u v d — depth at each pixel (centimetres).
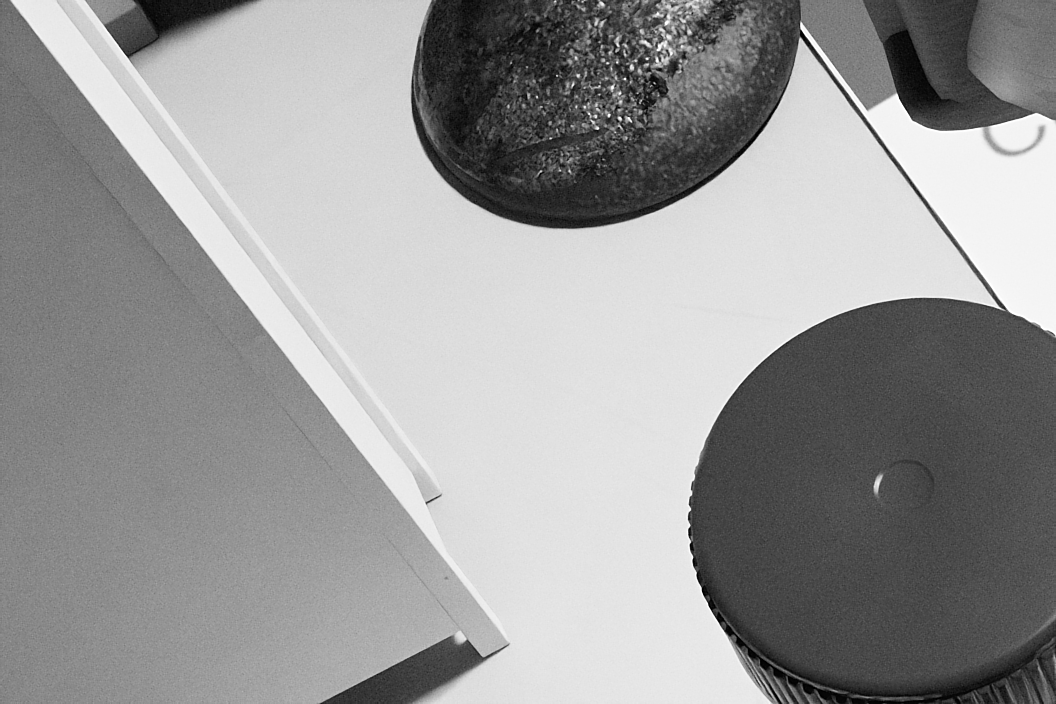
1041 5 5.1
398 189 41.3
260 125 42.6
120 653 34.5
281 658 35.9
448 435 39.3
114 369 30.3
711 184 39.9
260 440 32.2
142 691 35.3
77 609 33.5
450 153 40.8
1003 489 23.9
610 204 39.8
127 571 33.2
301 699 36.8
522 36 40.5
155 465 31.9
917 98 6.0
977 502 23.9
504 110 40.3
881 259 38.6
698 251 39.5
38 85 26.6
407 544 34.9
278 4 43.5
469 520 38.6
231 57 43.3
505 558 38.2
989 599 23.5
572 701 37.0
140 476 31.9
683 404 38.5
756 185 39.7
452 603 36.3
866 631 23.6
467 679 37.6
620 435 38.5
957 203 38.5
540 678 37.3
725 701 36.4
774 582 24.1
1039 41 5.3
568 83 40.0
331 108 42.3
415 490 37.6
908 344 24.7
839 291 38.6
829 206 39.2
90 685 34.8
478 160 40.4
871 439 24.4
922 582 23.7
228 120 42.8
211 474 32.4
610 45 40.0
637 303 39.4
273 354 31.0
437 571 35.6
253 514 33.3
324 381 34.4
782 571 24.1
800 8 40.6
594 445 38.6
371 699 37.8
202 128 42.8
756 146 40.0
